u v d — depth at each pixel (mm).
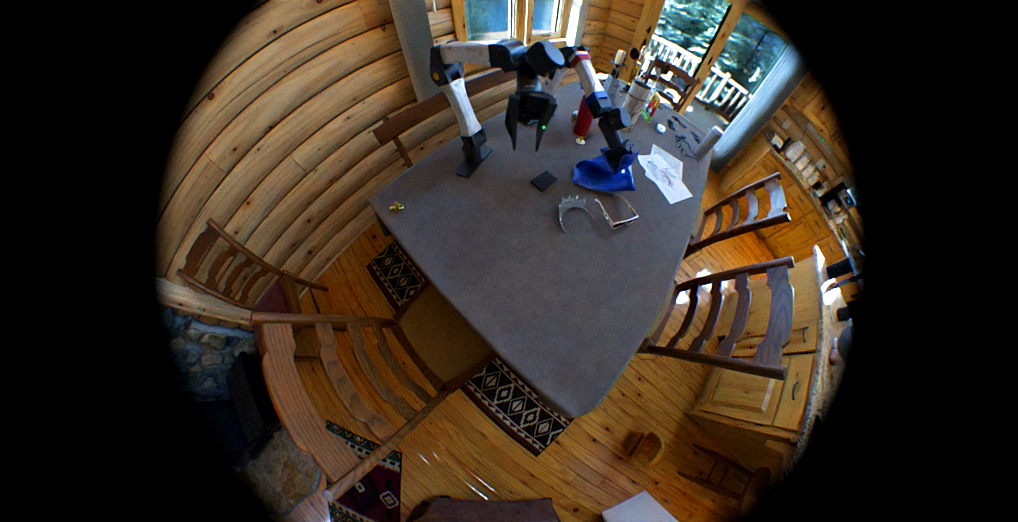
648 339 787
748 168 1306
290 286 886
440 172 779
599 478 848
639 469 845
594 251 649
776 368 234
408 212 703
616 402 1065
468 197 727
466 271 619
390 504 714
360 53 646
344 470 211
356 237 1501
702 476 715
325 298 1299
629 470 850
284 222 887
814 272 510
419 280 1375
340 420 947
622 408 1045
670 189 776
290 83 488
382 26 617
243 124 407
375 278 1372
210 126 265
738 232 676
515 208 710
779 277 368
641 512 590
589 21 1469
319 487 661
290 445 738
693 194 775
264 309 736
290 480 587
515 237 666
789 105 713
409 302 850
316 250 1223
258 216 712
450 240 659
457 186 748
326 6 349
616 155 672
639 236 675
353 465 233
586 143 867
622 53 965
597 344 536
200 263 444
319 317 451
